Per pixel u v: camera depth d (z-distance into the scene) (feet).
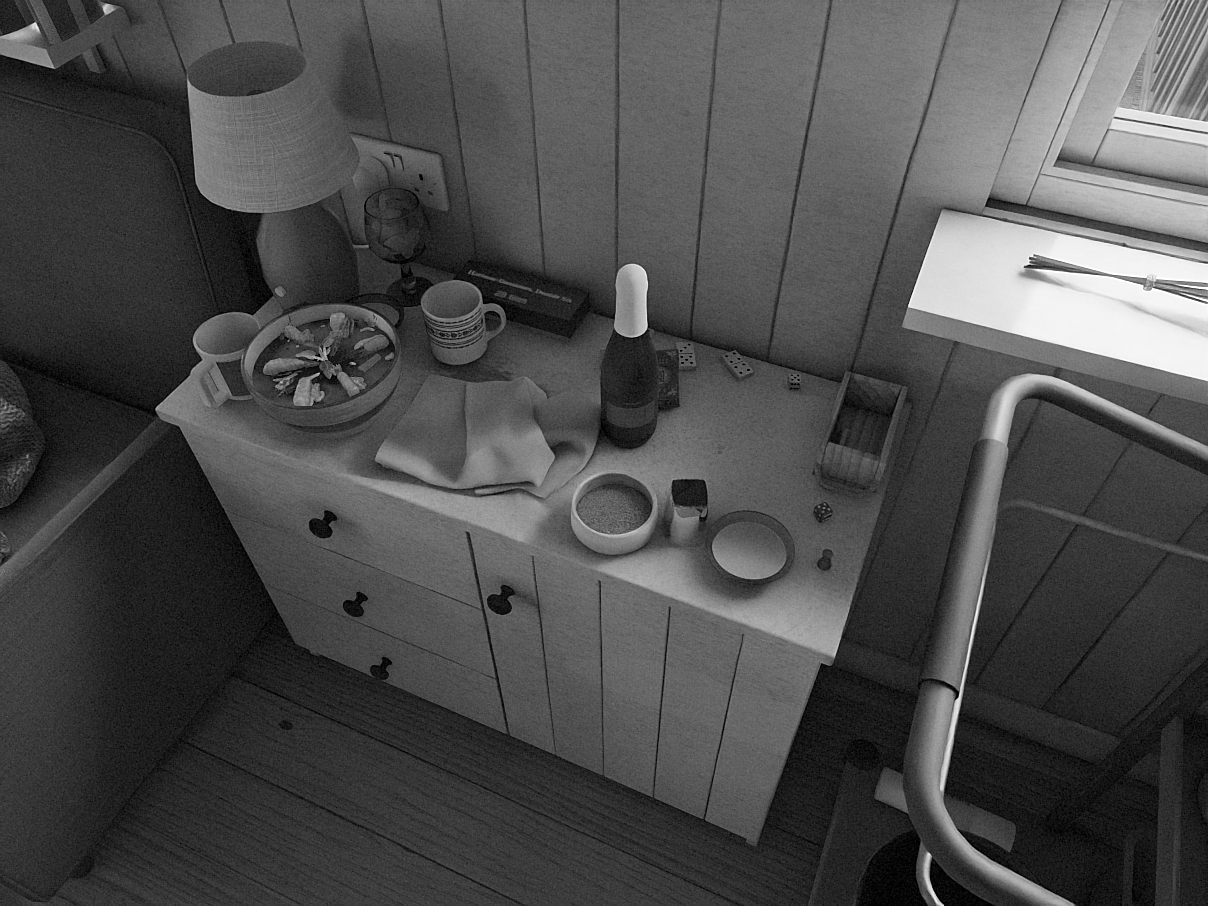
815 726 5.371
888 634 5.196
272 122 3.476
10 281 5.052
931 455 4.104
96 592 4.180
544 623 3.936
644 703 4.090
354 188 4.407
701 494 3.443
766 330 3.980
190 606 4.826
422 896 4.793
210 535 4.793
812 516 3.507
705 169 3.548
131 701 4.630
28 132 4.296
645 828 5.002
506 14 3.422
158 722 4.884
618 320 3.295
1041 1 2.693
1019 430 3.811
